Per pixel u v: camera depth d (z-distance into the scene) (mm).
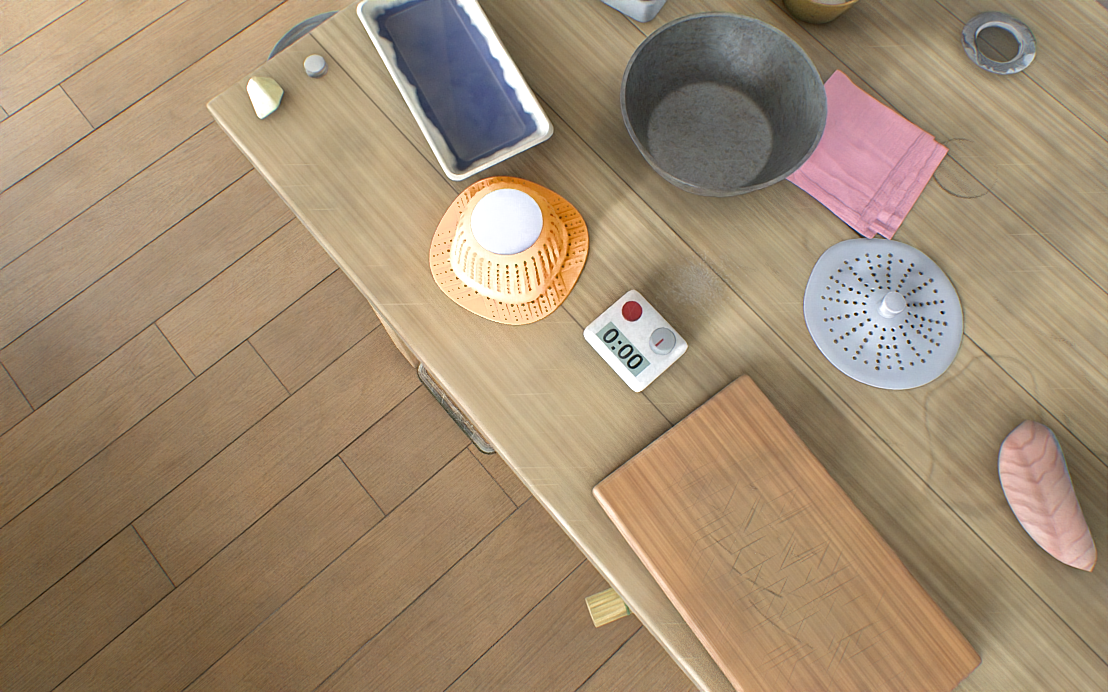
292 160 779
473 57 805
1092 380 714
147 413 1571
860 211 758
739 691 623
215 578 1479
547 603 1467
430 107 787
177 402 1578
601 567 667
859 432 700
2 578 1479
